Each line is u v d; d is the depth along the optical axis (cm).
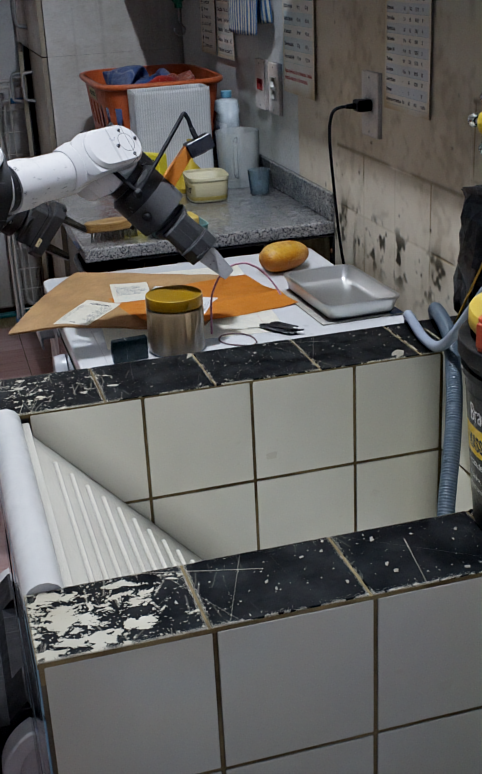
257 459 154.0
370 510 162.4
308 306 190.3
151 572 104.2
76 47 338.0
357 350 158.2
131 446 147.8
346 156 224.2
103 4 335.9
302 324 182.4
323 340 162.9
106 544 127.8
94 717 95.1
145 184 164.2
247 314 188.6
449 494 139.5
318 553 106.0
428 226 191.3
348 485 159.8
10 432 134.2
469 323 103.8
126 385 149.5
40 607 99.4
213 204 257.2
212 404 149.0
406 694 104.2
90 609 98.8
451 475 140.5
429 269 193.4
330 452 157.0
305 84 239.9
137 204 165.7
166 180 168.4
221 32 299.2
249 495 155.6
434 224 188.8
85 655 92.6
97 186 166.8
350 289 197.5
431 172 187.2
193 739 98.9
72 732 95.0
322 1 224.8
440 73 178.6
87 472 147.3
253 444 153.1
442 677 104.7
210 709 98.3
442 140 181.4
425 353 155.9
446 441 142.9
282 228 233.8
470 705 107.0
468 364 101.3
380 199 210.2
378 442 158.7
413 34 184.8
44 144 367.3
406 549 106.0
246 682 98.3
